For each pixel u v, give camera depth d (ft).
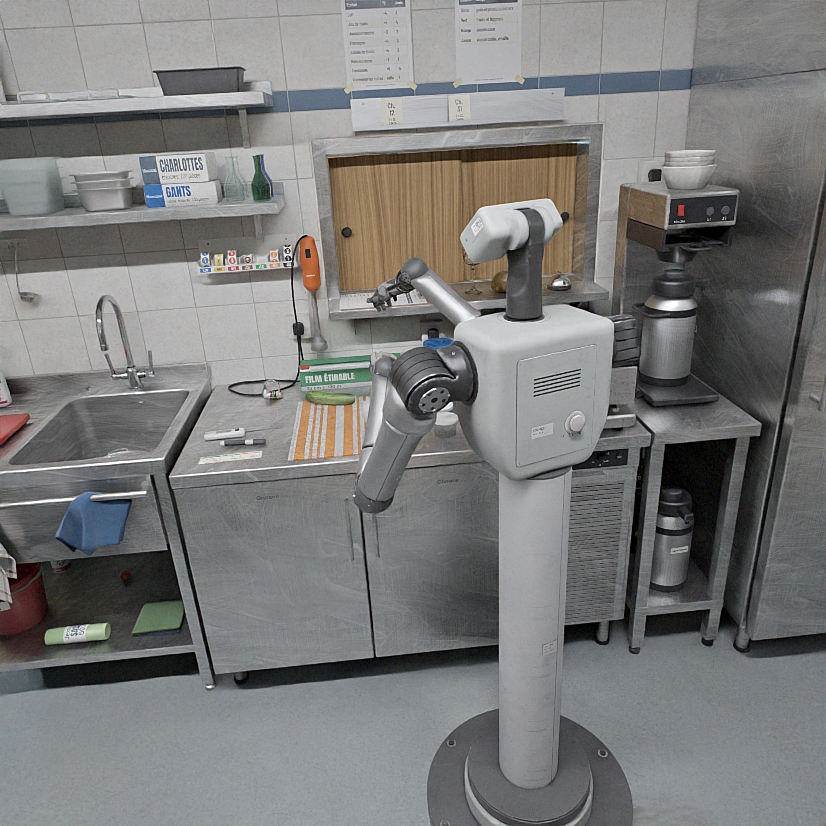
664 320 6.696
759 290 6.240
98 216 6.417
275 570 6.421
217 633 6.655
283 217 7.385
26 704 7.205
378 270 8.053
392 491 4.737
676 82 7.194
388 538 6.391
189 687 7.304
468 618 6.861
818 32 5.187
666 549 7.130
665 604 7.161
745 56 6.152
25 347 7.700
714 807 5.736
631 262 7.113
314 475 6.035
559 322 4.128
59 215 6.438
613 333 4.169
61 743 6.711
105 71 6.683
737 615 7.124
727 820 5.625
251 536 6.247
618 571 7.012
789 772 5.998
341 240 7.875
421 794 5.992
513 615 4.839
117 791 6.182
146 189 6.552
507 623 4.924
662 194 6.099
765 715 6.571
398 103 7.011
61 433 7.246
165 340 7.811
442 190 7.753
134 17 6.526
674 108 7.297
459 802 5.733
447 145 7.257
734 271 6.631
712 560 7.093
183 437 6.720
